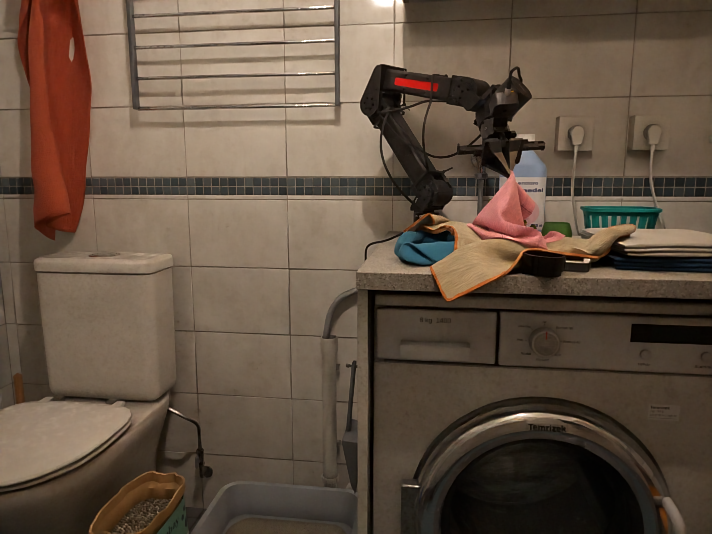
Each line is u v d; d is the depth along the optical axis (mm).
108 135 1628
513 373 977
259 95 1545
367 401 978
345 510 1611
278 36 1512
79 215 1672
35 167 1497
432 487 985
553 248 1002
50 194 1492
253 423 1714
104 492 1368
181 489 1370
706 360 918
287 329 1647
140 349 1533
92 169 1653
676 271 915
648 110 1409
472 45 1444
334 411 1612
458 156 1495
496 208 1001
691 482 963
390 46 1474
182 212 1634
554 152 1458
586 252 951
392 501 1051
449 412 1006
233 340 1678
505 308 959
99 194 1664
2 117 1667
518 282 886
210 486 1772
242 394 1703
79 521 1312
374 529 1066
